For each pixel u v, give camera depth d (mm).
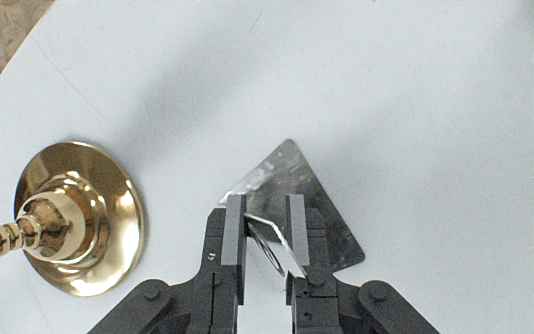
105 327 114
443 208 192
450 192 191
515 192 186
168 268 211
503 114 186
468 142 189
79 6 215
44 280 223
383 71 194
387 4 193
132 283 214
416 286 194
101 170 208
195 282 129
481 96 188
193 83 207
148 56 210
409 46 192
